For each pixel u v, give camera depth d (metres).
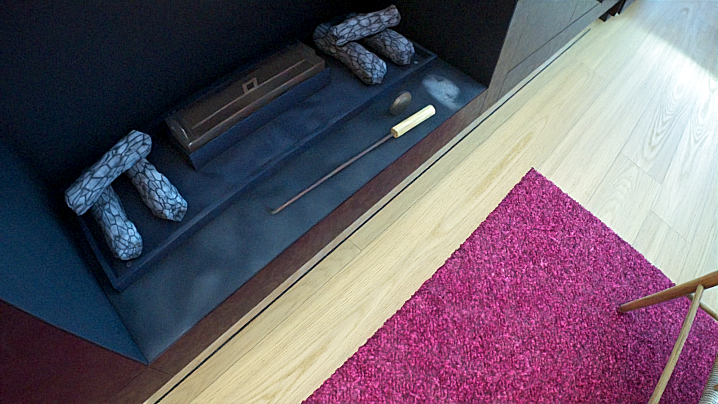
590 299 1.008
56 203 0.637
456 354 0.932
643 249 1.116
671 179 1.276
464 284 1.028
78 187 0.553
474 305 1.000
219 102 0.706
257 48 0.874
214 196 0.678
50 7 0.463
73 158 0.677
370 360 0.922
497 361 0.926
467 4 0.742
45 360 0.343
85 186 0.558
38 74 0.517
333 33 0.769
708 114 1.515
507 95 1.387
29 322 0.299
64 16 0.492
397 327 0.969
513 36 0.763
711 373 0.492
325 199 0.687
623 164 1.297
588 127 1.383
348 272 1.054
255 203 0.678
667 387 0.877
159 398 0.849
